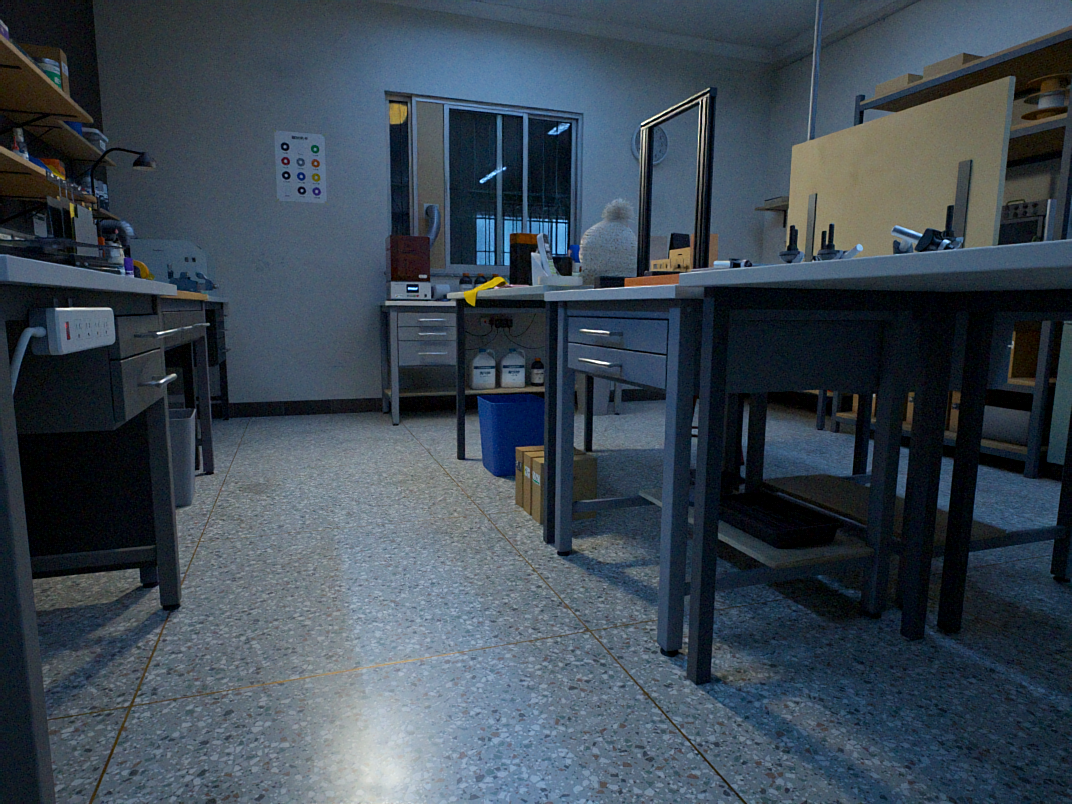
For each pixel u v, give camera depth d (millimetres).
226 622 1522
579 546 2029
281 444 3486
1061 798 994
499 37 4507
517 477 2439
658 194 5059
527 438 2866
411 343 4025
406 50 4324
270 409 4358
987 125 1493
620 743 1110
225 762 1055
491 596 1672
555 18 4569
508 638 1460
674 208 5120
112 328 1026
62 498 1598
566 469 1908
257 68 4058
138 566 1674
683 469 1330
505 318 4765
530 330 4873
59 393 1131
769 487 2119
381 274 4469
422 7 4311
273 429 3908
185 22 3902
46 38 2996
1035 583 1783
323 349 4414
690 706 1216
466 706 1209
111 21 3784
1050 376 3136
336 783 1011
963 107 1544
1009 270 660
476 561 1902
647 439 3711
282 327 4311
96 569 1644
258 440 3584
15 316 755
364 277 4436
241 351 4251
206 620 1530
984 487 2758
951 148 1576
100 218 3378
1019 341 3050
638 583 1759
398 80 4333
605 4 4403
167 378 1333
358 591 1694
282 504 2431
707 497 1230
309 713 1184
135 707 1197
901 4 4118
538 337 4901
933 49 3927
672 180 5081
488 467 2943
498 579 1777
